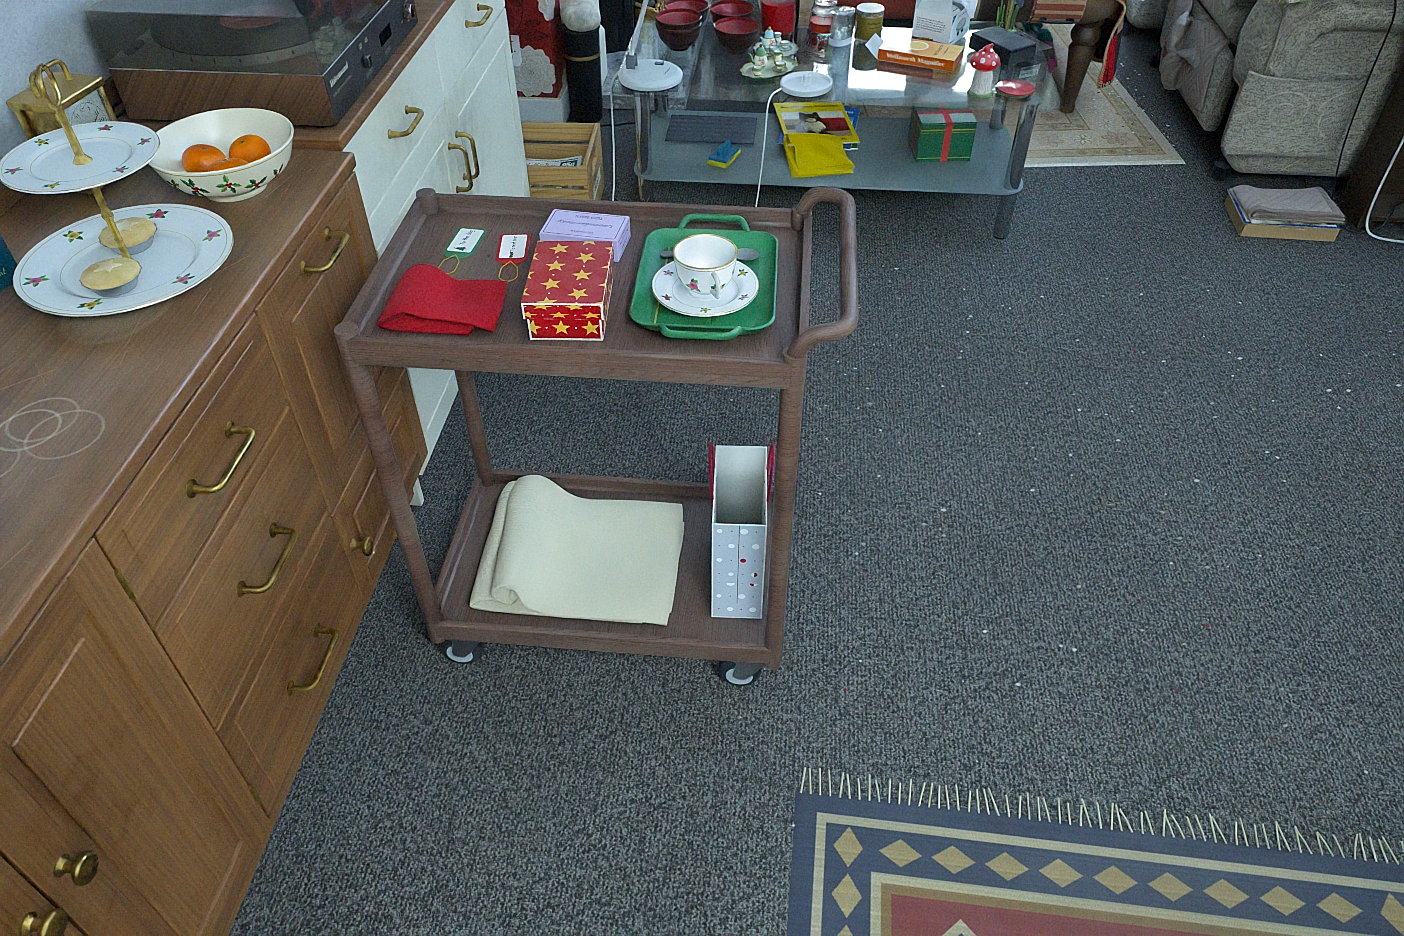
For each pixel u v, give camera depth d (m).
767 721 1.720
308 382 1.429
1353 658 1.803
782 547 1.470
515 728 1.714
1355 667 1.789
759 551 1.602
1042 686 1.766
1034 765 1.657
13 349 1.162
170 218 1.312
